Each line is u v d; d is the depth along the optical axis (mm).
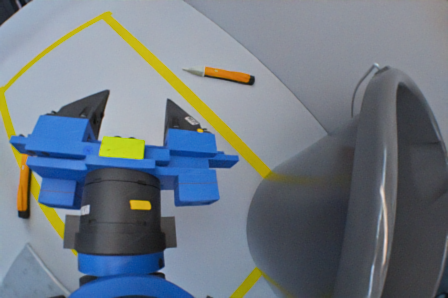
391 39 156
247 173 293
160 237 92
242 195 280
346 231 52
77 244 67
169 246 98
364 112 72
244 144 305
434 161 151
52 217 183
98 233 69
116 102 259
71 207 94
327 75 284
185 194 107
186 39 332
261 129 324
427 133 142
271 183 213
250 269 250
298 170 158
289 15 248
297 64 314
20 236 151
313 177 122
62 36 252
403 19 122
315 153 146
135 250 73
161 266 86
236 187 281
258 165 302
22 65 209
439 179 143
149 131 264
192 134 139
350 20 184
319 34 238
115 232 74
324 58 264
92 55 264
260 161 305
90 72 256
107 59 271
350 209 55
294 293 95
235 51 360
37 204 179
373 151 56
